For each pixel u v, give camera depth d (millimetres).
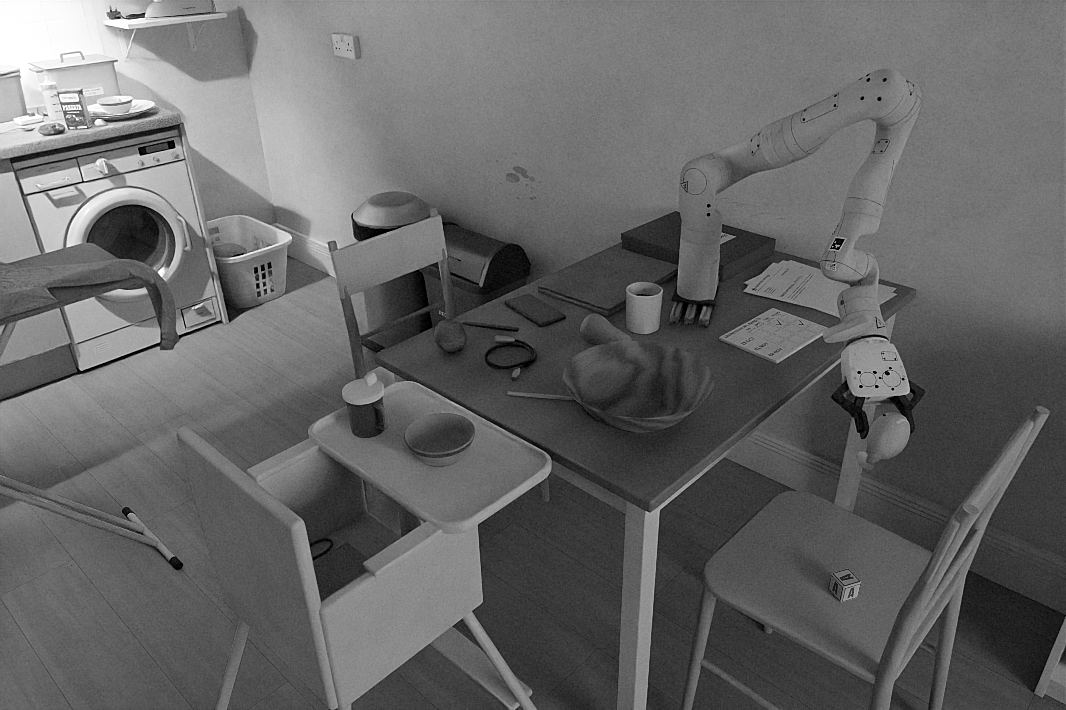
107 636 2066
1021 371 1935
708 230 1848
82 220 2993
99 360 3250
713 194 1796
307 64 3525
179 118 3129
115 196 3049
